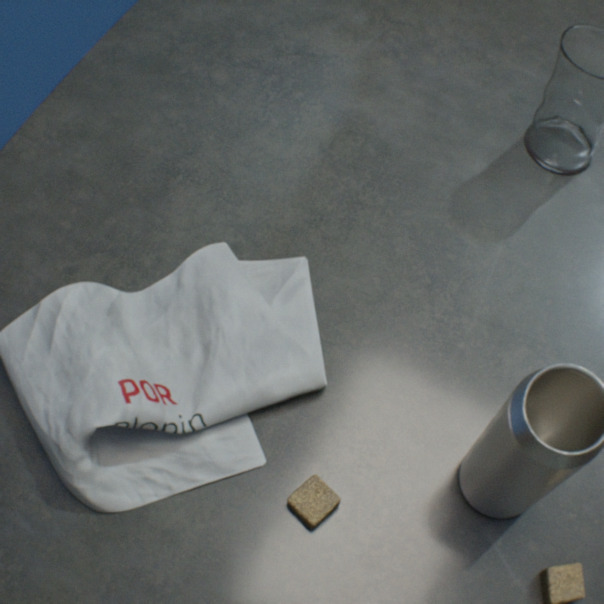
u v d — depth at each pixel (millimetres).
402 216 684
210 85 753
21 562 532
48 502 556
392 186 699
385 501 565
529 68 779
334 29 795
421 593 532
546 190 702
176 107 738
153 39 785
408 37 793
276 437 587
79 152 711
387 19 806
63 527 548
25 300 636
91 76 759
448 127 734
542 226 683
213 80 756
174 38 785
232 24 796
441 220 683
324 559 544
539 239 677
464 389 609
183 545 546
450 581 537
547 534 553
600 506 563
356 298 644
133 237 668
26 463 570
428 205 690
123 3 791
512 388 610
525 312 642
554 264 665
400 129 731
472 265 662
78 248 661
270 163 708
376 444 586
